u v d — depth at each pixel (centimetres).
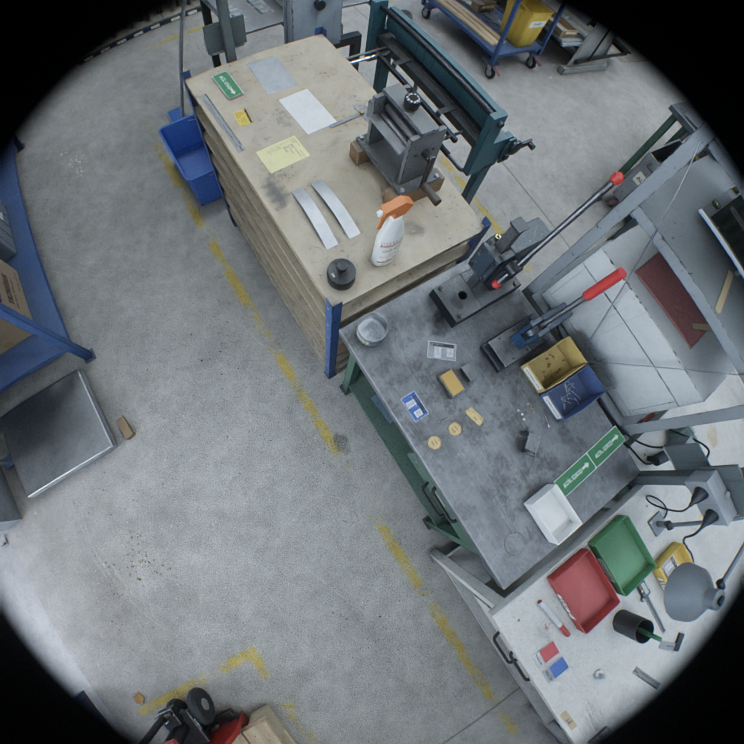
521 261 89.1
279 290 190.5
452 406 110.9
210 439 182.7
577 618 100.7
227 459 181.5
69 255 195.1
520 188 236.7
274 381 192.2
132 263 197.9
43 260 192.8
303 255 110.9
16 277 166.4
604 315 101.8
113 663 154.2
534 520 106.0
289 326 199.4
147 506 172.6
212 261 202.9
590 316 110.3
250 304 199.8
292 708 159.3
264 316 199.2
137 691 152.5
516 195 234.9
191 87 121.5
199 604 165.6
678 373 91.9
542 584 102.2
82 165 208.4
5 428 164.4
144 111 221.4
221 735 138.7
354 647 168.7
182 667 158.1
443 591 178.5
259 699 158.7
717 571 113.3
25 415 167.0
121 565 165.2
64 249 195.5
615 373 112.5
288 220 113.0
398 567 178.9
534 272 223.2
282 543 175.8
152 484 175.0
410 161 102.8
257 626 166.3
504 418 111.7
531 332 93.4
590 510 108.4
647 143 191.0
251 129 119.4
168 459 178.4
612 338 106.9
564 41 241.5
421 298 117.4
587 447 112.6
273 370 193.4
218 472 179.7
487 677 171.0
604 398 120.1
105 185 206.8
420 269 128.6
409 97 92.9
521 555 103.5
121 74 227.8
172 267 199.8
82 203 202.8
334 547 177.9
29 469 162.0
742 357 71.5
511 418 112.0
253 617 167.0
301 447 186.5
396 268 113.2
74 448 166.9
